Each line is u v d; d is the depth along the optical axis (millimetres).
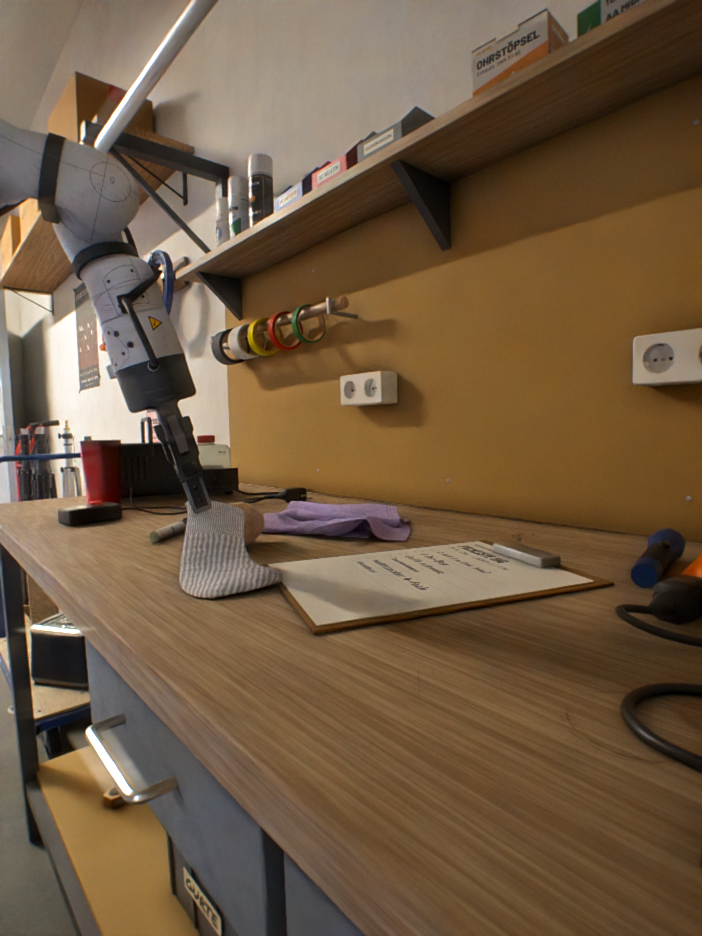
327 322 1254
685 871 184
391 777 243
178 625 442
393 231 1071
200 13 883
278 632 423
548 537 754
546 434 851
